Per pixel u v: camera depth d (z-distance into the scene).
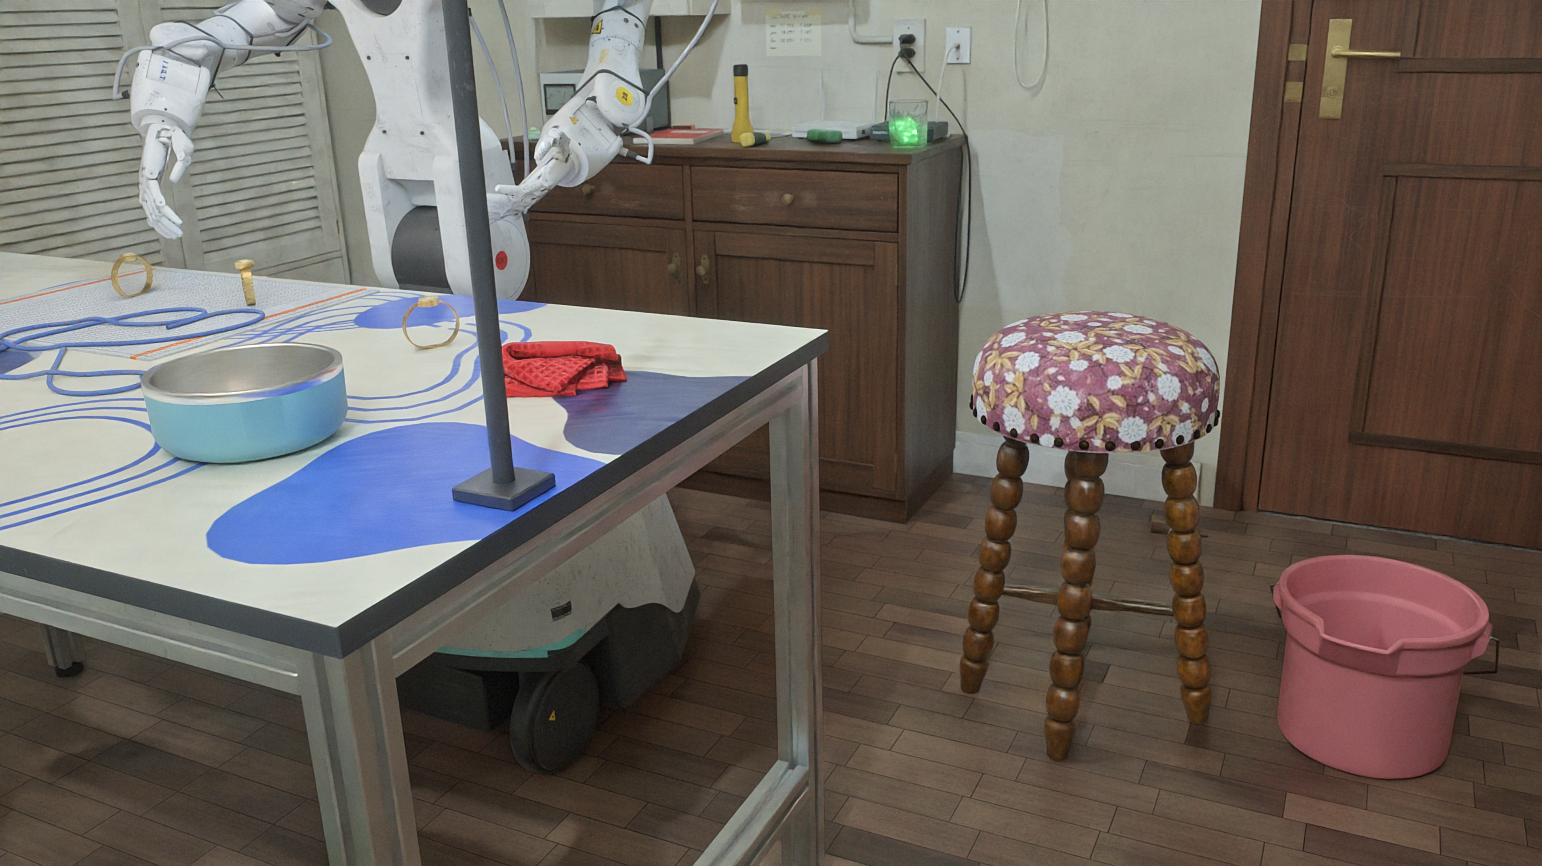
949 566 2.699
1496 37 2.445
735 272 2.893
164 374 1.146
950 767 1.998
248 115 3.467
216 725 2.169
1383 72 2.547
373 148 1.894
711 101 3.224
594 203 2.996
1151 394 1.810
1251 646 2.340
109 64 3.081
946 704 2.176
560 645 1.909
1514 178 2.498
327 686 0.855
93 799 1.973
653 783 1.977
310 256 3.724
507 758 2.053
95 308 1.677
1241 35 2.639
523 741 1.916
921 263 2.785
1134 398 1.807
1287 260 2.736
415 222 1.931
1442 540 2.763
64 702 2.255
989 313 3.070
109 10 3.067
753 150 2.755
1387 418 2.745
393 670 0.871
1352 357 2.738
